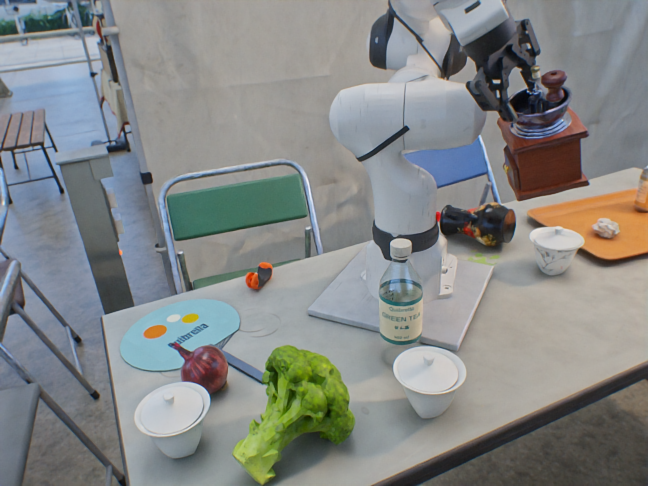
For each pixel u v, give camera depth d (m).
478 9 0.663
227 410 0.805
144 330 1.002
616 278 1.044
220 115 1.963
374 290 1.019
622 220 1.252
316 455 0.718
